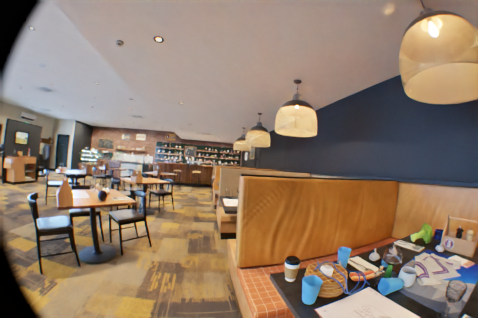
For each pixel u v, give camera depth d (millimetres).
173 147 10343
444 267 556
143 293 1124
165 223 2999
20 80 1781
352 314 435
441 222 1220
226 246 2452
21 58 1198
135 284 1204
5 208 1120
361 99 2596
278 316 785
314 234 1400
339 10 1134
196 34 1570
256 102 3724
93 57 2101
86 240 1605
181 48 1802
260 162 7683
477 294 295
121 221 1656
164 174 5239
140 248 1894
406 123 1829
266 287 1001
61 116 5664
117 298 943
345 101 2971
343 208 1499
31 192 2289
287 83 2722
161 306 1041
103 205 1302
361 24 1234
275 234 1291
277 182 1308
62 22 1074
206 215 3918
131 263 1512
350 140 2831
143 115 6440
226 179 3165
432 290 441
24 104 3193
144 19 1216
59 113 5132
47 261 877
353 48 1614
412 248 866
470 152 1061
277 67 2255
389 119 2086
